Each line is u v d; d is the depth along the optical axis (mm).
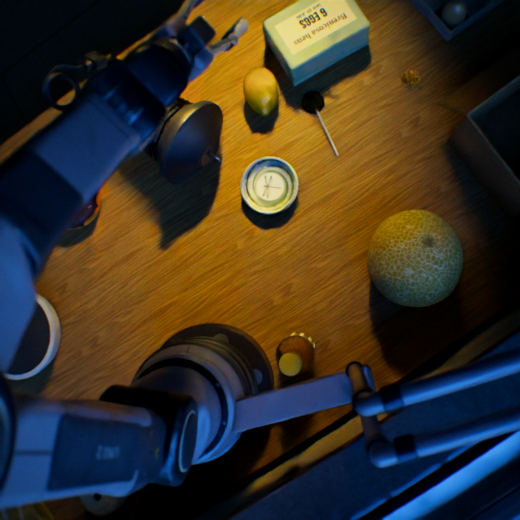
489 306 845
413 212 773
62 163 304
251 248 899
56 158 302
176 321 907
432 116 875
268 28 849
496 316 898
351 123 891
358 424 819
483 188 857
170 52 440
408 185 873
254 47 920
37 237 263
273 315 888
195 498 885
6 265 240
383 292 786
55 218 280
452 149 867
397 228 756
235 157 912
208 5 936
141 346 912
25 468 263
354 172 885
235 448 882
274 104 874
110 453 377
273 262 893
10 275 244
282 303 887
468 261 854
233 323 895
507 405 644
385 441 447
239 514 677
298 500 669
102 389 916
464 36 876
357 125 889
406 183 874
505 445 620
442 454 650
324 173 891
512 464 618
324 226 886
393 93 885
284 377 879
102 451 362
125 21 1816
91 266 932
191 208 916
